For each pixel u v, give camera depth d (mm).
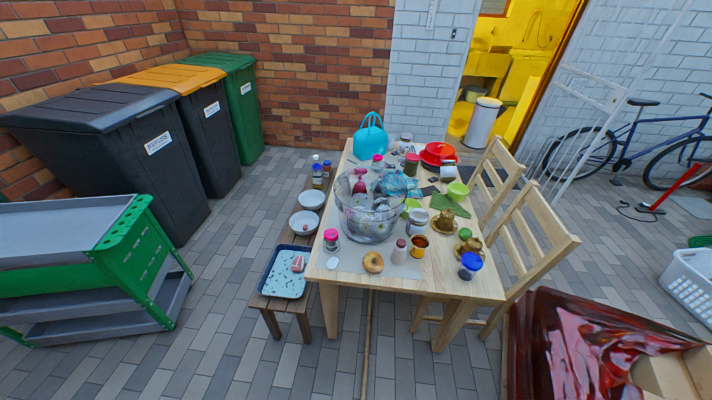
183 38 2504
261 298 1133
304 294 1155
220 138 2183
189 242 1946
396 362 1349
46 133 1253
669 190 2250
